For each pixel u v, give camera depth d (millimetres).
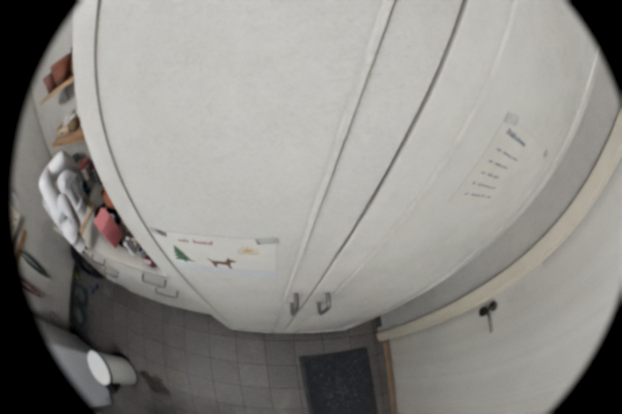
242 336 1203
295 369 1128
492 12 68
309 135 170
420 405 739
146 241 270
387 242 324
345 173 206
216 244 283
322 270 379
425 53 118
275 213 241
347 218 262
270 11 90
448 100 149
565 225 290
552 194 370
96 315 659
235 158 178
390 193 235
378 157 195
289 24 100
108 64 66
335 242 304
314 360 1200
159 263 337
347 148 184
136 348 742
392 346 1315
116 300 908
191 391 731
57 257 435
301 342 1283
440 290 923
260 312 656
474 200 268
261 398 896
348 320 950
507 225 381
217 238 271
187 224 243
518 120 157
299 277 397
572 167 261
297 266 347
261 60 118
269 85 134
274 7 88
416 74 133
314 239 292
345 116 157
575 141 228
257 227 259
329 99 148
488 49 102
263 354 1154
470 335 689
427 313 972
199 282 412
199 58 105
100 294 825
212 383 861
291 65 124
